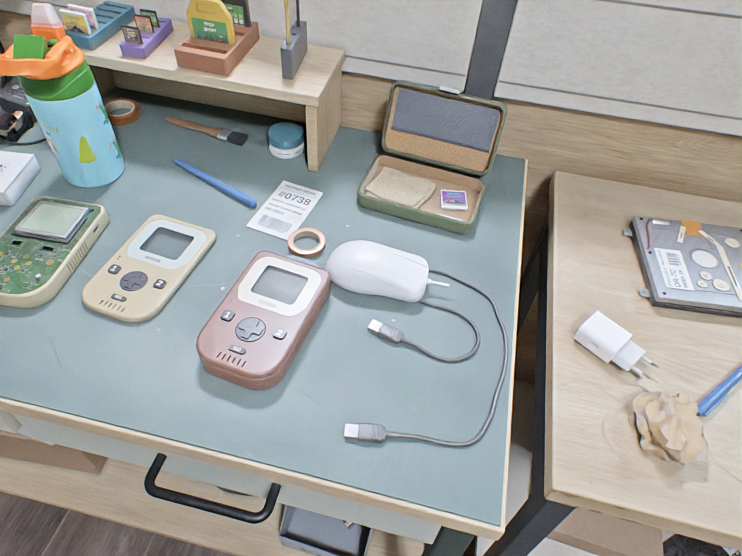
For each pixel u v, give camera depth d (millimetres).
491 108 674
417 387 516
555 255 657
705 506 466
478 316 576
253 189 695
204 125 783
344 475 456
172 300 570
